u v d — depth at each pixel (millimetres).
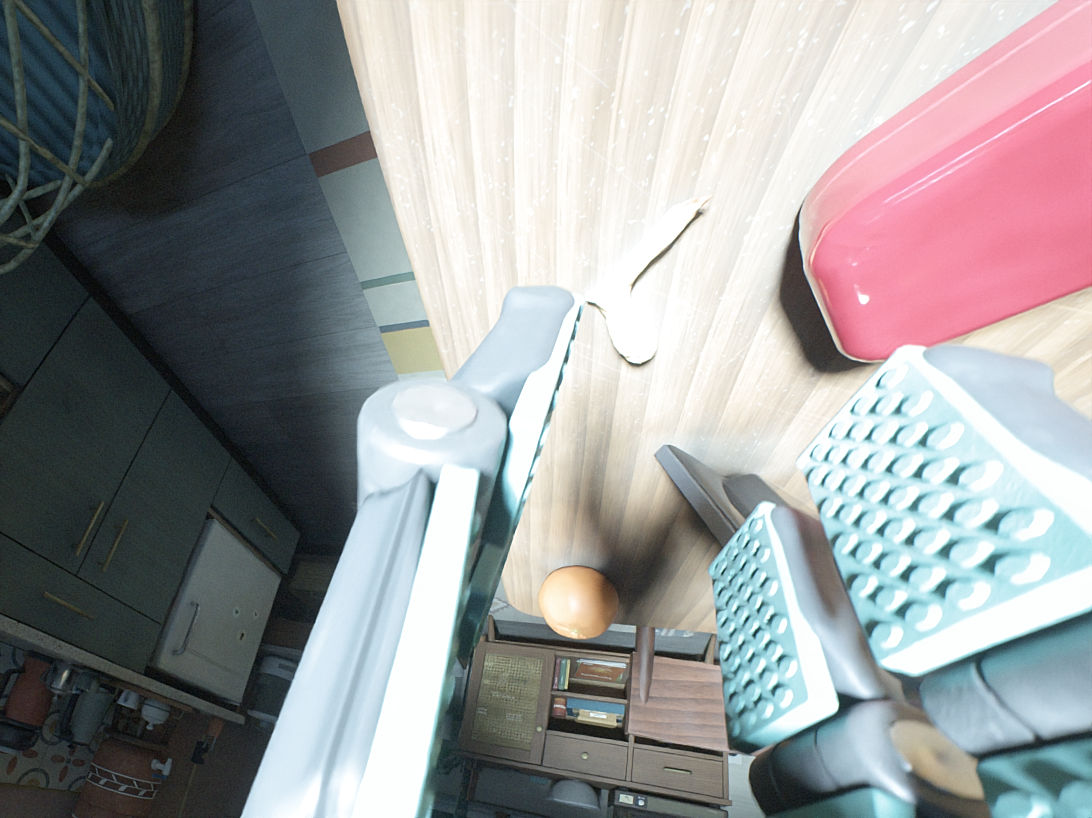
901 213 116
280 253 979
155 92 634
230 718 1663
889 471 60
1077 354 164
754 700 74
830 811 59
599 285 180
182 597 1446
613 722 2145
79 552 1090
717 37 119
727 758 1828
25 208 669
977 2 110
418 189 166
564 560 384
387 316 1063
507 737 2334
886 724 59
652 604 411
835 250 125
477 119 143
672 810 1826
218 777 2333
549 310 70
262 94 723
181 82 701
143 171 876
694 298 174
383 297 1019
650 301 180
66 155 676
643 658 702
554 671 2345
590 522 328
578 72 128
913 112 118
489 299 200
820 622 69
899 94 122
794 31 116
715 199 145
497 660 2372
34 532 1017
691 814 1795
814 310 167
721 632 91
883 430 63
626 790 1939
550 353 62
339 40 644
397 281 975
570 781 2105
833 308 137
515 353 60
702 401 214
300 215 892
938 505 52
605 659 2187
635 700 685
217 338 1251
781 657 70
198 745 1963
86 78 528
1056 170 106
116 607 1234
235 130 778
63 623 1097
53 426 1034
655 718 671
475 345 224
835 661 66
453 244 181
